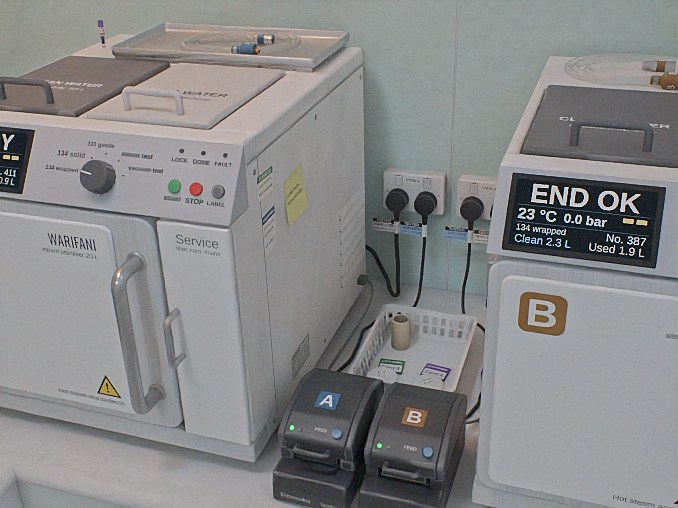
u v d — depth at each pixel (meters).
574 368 0.956
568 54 1.379
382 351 1.473
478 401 1.336
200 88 1.211
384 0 1.438
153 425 1.229
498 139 1.484
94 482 1.207
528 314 0.943
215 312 1.078
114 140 1.073
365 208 1.635
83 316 1.156
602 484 1.017
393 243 1.650
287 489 1.140
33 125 1.112
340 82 1.347
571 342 0.942
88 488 1.205
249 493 1.176
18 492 1.287
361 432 1.146
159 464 1.234
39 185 1.096
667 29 1.313
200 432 1.189
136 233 1.066
